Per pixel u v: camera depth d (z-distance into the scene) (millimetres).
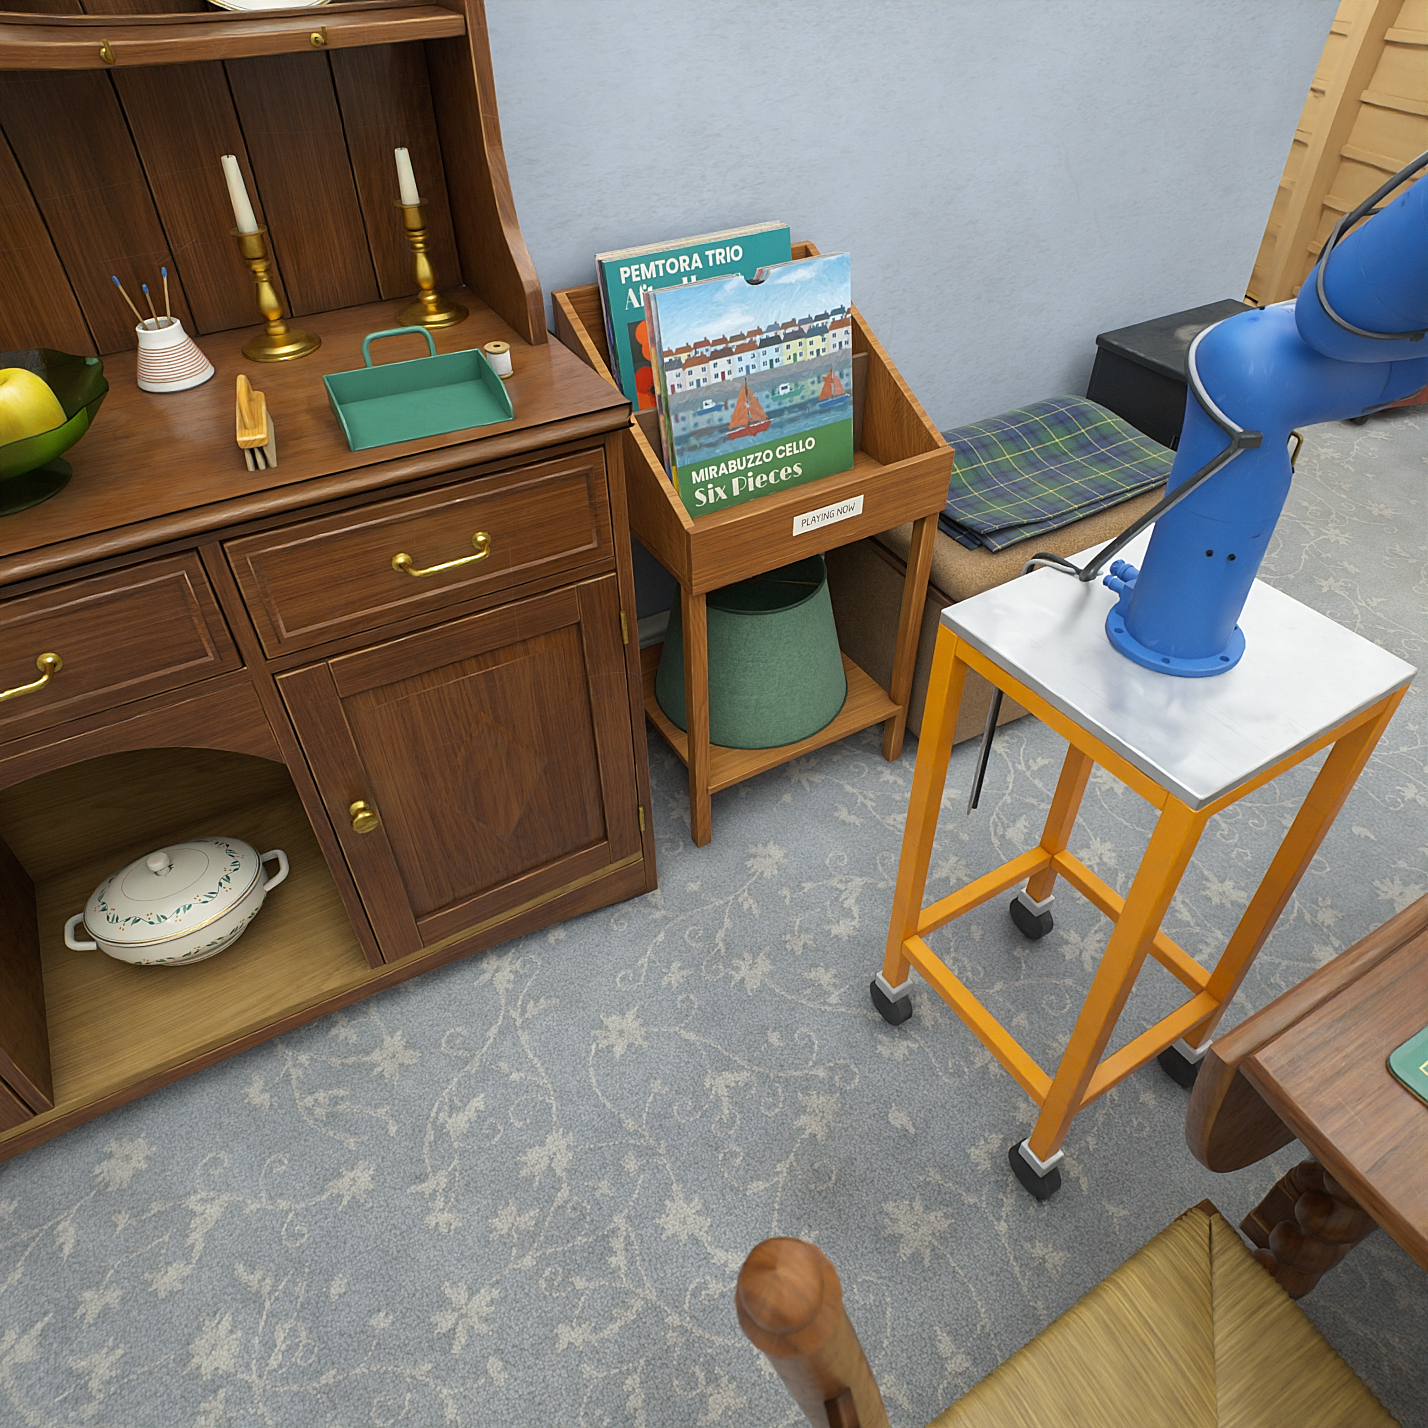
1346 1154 601
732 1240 1268
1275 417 782
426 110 1242
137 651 1002
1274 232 3126
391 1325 1195
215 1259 1250
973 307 1935
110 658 992
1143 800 1834
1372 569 2393
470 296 1356
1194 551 879
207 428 1063
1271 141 2097
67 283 1153
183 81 1104
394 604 1115
